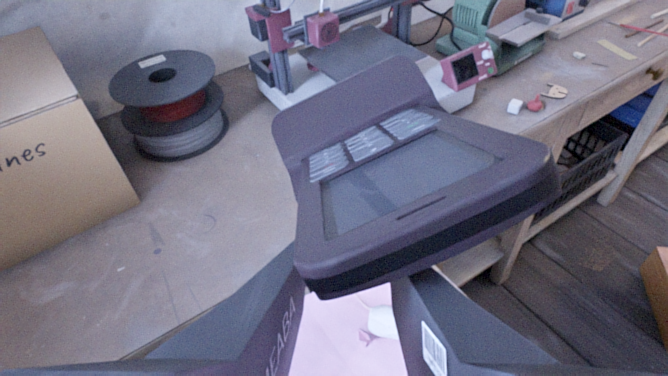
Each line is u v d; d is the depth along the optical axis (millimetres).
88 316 600
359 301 585
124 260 665
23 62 666
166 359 70
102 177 680
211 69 804
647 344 1299
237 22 1008
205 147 844
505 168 91
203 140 838
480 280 1495
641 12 1118
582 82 914
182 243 681
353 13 789
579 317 1375
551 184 88
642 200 1694
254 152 828
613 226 1616
